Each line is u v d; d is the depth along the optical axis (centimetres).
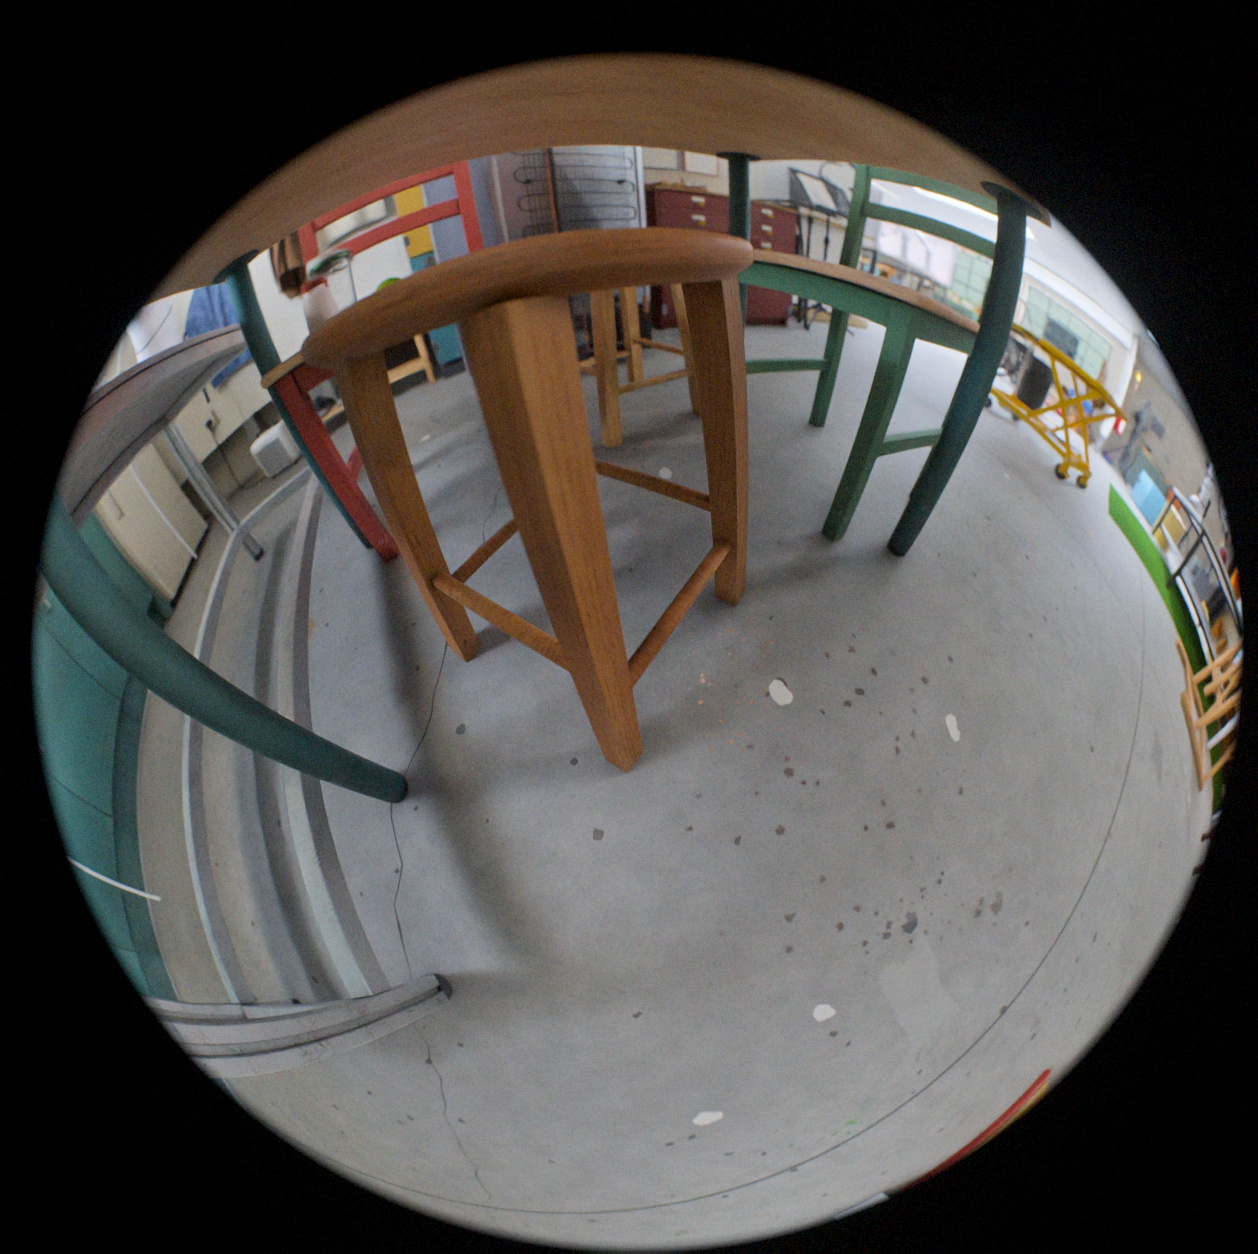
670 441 76.4
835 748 42.1
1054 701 40.3
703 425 29.9
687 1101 20.5
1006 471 79.1
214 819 36.2
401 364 132.5
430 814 40.3
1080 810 29.2
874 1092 15.7
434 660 51.4
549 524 17.0
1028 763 36.4
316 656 53.4
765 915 33.3
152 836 28.5
